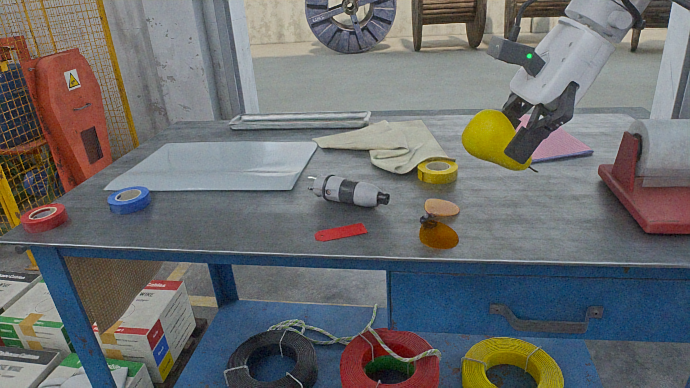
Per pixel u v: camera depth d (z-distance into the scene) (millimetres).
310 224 649
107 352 1232
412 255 561
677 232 548
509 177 742
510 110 611
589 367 1073
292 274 1938
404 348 1064
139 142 2988
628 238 558
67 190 2295
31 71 2051
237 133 1059
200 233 647
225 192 767
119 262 1012
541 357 1053
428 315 639
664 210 569
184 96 2660
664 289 561
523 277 587
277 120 1117
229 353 1206
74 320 760
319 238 611
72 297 734
